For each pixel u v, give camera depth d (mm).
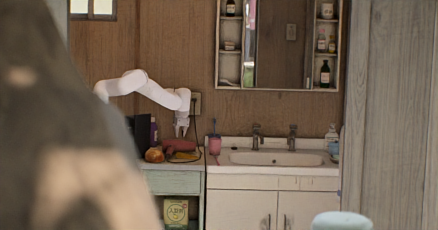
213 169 5842
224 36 6194
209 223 5916
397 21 3544
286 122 6298
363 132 3603
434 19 3544
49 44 459
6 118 430
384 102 3595
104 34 6198
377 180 3644
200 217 5912
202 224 5919
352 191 3640
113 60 6226
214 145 6063
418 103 3596
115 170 430
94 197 417
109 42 6207
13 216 410
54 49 459
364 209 3663
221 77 6238
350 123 3597
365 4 3523
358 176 3631
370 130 3612
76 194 414
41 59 454
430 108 3598
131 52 6218
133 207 424
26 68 449
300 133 6311
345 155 3617
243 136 6313
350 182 3635
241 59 6163
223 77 6238
